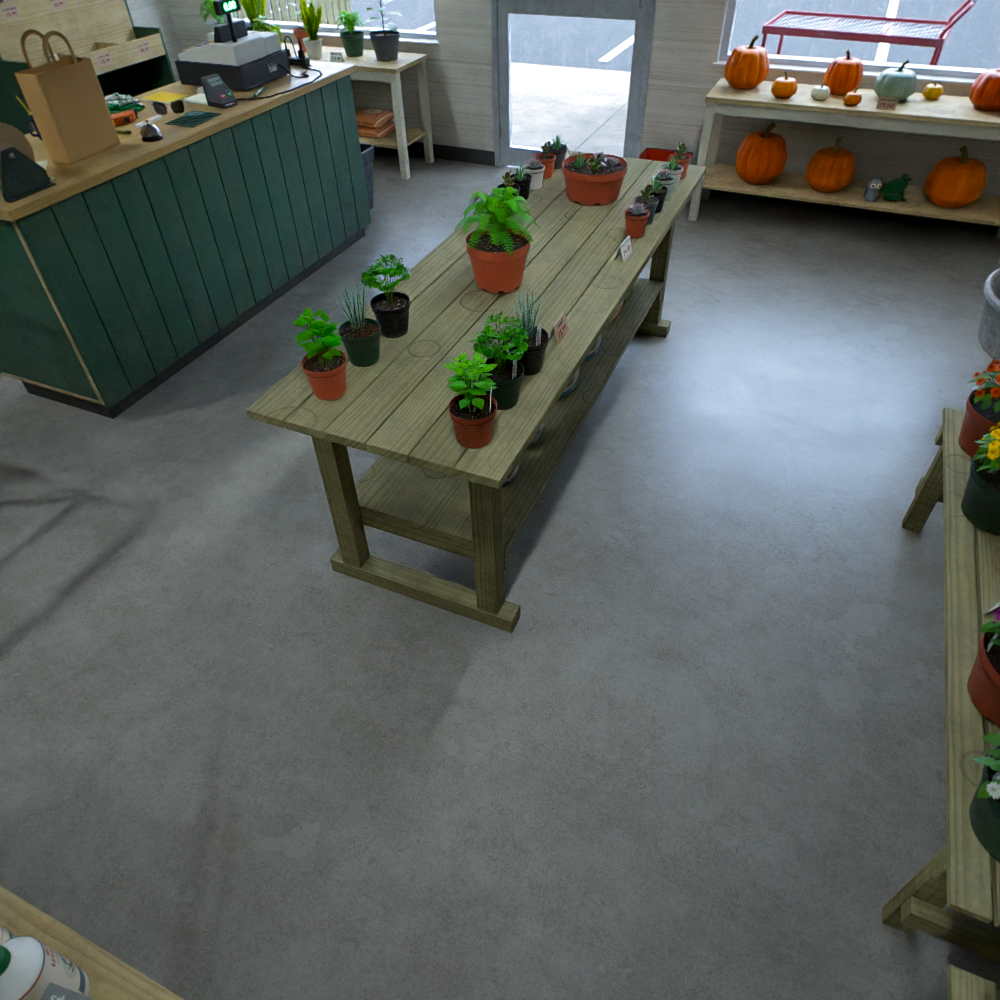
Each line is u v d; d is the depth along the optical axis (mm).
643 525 2537
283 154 3530
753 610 2253
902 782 1840
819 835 1749
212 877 1708
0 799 1859
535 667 2117
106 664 2158
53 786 1882
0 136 2395
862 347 3361
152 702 2059
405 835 1770
